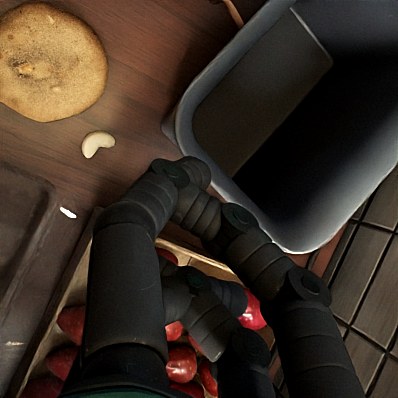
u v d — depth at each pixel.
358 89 0.349
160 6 0.361
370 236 0.444
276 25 0.391
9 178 0.343
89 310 0.105
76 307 0.351
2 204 0.344
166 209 0.145
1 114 0.335
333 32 0.380
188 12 0.369
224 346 0.163
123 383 0.082
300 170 0.324
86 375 0.092
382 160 0.287
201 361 0.397
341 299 0.442
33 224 0.354
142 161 0.374
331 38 0.389
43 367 0.364
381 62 0.356
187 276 0.178
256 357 0.162
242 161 0.399
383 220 0.438
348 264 0.454
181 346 0.385
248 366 0.156
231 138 0.393
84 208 0.365
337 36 0.382
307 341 0.127
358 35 0.364
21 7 0.321
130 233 0.121
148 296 0.107
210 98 0.381
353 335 0.410
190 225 0.158
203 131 0.384
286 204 0.309
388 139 0.291
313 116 0.372
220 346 0.164
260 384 0.152
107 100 0.358
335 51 0.401
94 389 0.082
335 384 0.116
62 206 0.359
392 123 0.295
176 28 0.368
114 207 0.130
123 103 0.363
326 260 0.448
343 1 0.346
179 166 0.167
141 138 0.371
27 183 0.348
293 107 0.407
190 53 0.374
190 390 0.385
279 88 0.401
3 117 0.336
